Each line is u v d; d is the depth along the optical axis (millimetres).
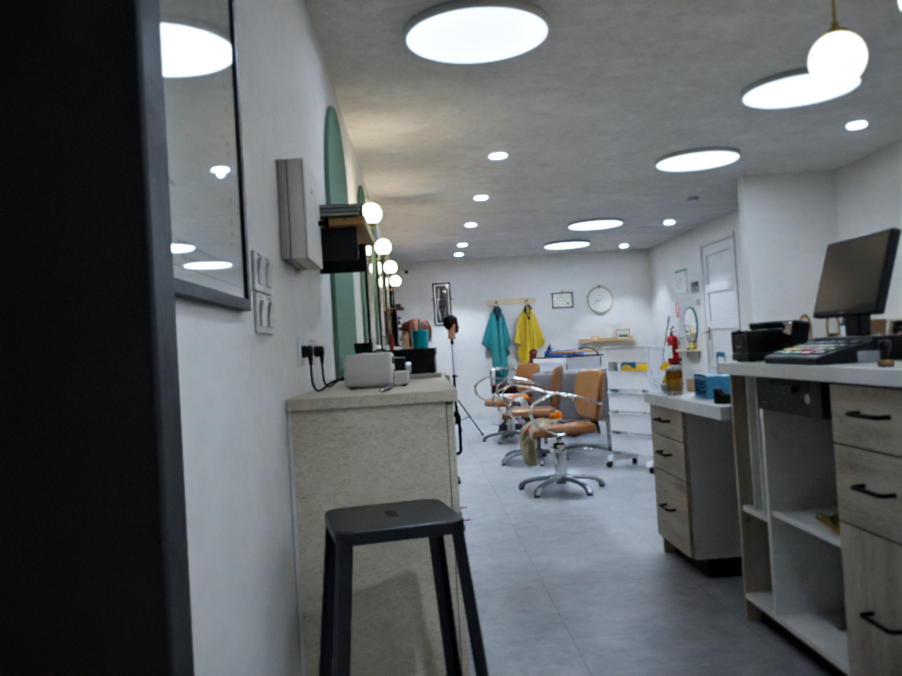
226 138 1487
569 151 5490
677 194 7413
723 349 9135
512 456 6788
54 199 259
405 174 5896
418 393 2022
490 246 10419
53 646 255
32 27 260
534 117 4616
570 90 4161
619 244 11051
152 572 257
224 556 1336
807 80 4116
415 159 5454
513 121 4673
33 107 260
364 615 2012
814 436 2569
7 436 257
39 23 260
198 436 1225
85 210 259
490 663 2552
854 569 2022
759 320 6649
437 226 8466
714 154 5690
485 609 3081
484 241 9891
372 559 2016
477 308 11673
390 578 2017
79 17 261
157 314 262
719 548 3302
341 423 2022
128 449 258
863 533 1970
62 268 259
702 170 6395
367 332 5050
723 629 2724
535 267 11723
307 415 2019
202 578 1202
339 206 2451
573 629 2810
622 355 6162
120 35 261
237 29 1696
